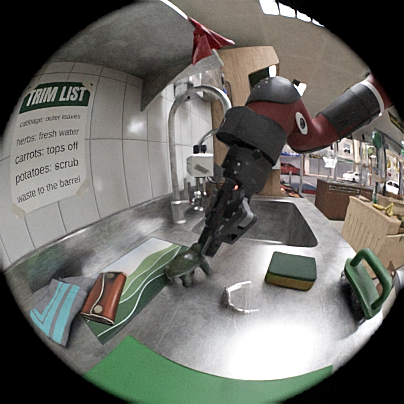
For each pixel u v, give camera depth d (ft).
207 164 0.466
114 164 0.948
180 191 1.804
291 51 1.453
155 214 1.395
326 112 0.510
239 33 1.309
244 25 0.913
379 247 1.244
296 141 0.682
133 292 0.587
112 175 0.946
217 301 0.565
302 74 2.474
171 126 1.292
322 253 0.741
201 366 0.220
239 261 0.867
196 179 1.949
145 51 0.499
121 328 0.341
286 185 5.985
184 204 1.642
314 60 1.313
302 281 0.504
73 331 0.172
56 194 0.499
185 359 0.252
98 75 0.486
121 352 0.197
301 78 2.772
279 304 0.473
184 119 1.804
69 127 0.484
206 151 2.618
